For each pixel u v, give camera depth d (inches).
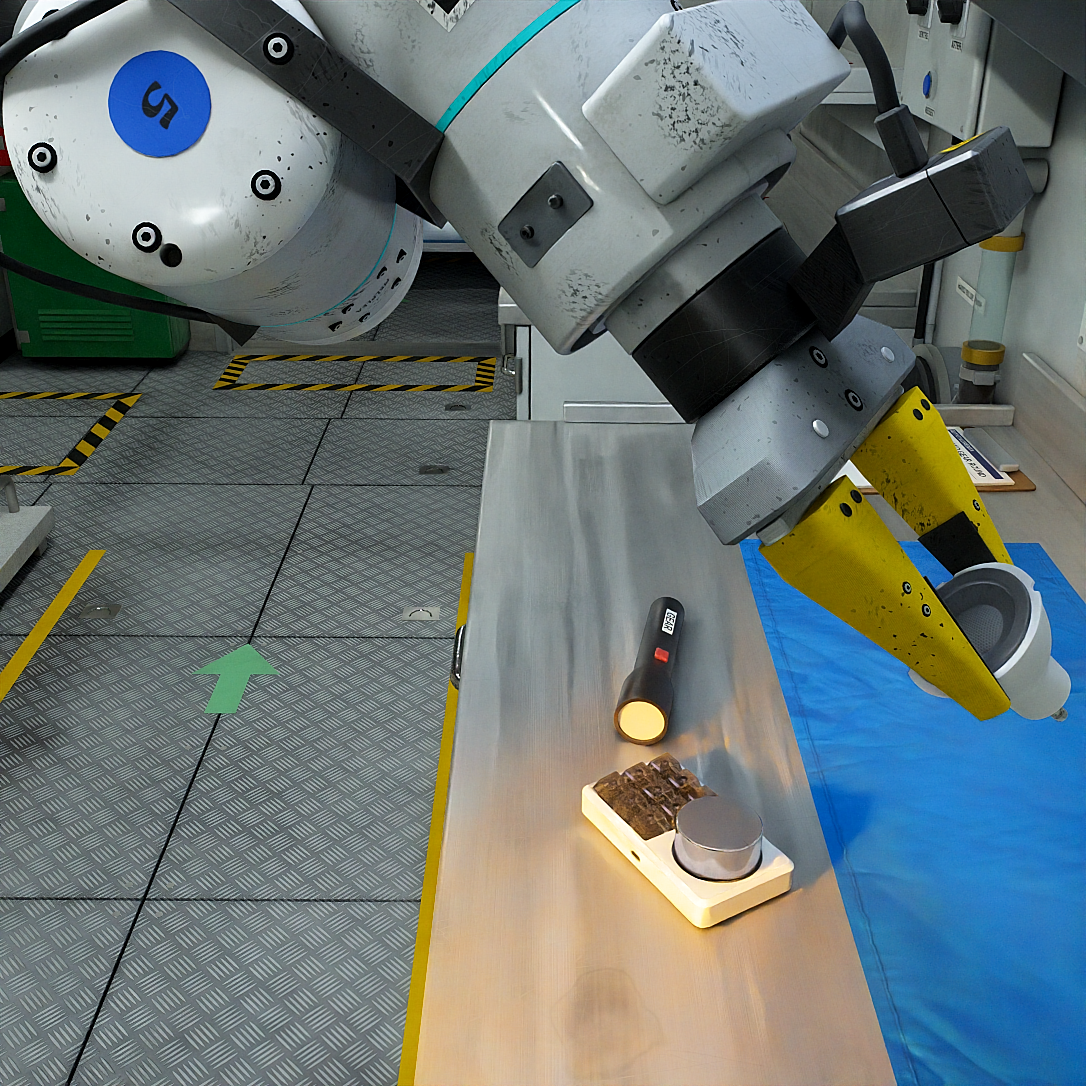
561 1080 23.43
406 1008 69.78
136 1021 68.80
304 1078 65.53
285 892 77.97
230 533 123.05
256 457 140.30
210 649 103.63
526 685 35.45
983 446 50.35
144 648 103.69
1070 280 49.68
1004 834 29.77
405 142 14.53
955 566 16.95
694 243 14.75
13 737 92.36
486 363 170.28
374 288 19.81
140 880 78.83
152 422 149.67
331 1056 66.80
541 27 13.99
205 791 86.87
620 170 14.06
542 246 14.68
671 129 13.34
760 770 32.01
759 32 14.32
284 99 14.29
